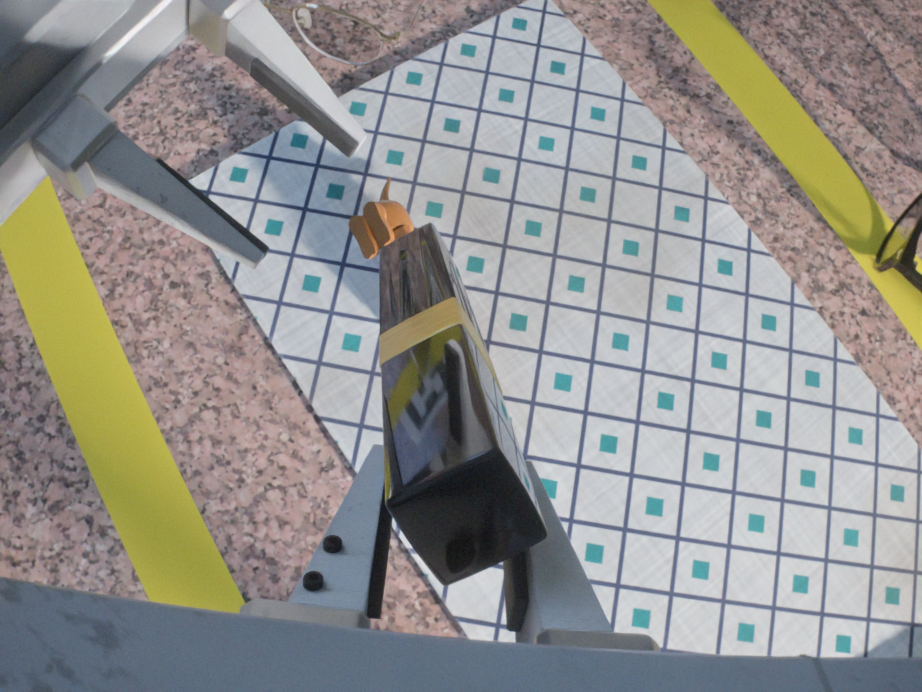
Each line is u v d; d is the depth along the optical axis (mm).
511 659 59
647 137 378
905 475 336
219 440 321
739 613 312
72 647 53
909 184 387
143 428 320
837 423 341
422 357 123
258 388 329
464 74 381
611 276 354
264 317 336
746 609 313
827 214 376
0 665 51
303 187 356
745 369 345
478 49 386
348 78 379
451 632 305
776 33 410
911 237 328
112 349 329
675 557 318
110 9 140
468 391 105
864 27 418
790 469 333
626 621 309
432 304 143
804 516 327
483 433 93
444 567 94
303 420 326
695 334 348
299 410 327
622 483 326
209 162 359
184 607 60
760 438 336
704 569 317
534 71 385
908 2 429
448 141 369
